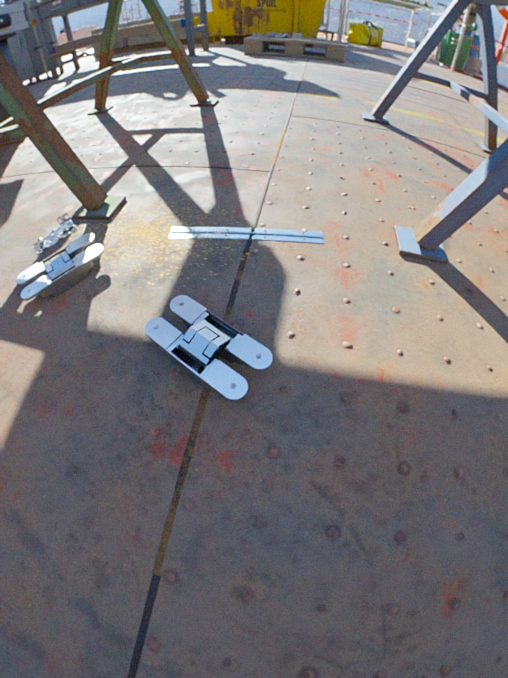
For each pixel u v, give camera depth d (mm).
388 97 845
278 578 248
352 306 436
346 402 354
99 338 408
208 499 294
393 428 333
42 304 446
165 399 358
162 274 472
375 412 346
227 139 784
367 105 1058
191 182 639
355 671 185
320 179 646
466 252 515
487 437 317
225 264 485
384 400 354
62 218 552
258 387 367
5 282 480
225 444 328
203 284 461
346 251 504
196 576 249
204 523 280
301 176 652
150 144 787
